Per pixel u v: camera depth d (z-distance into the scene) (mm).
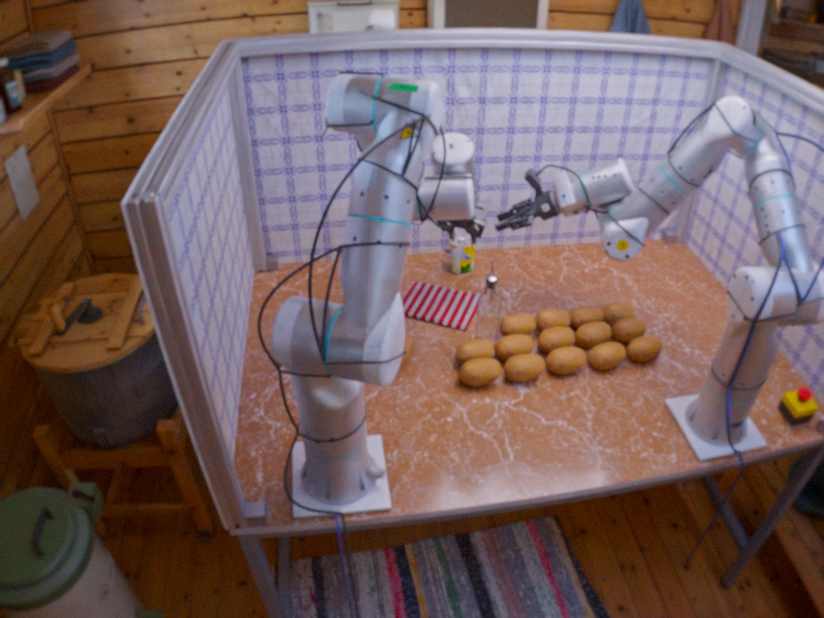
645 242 2023
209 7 2007
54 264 2160
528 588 1808
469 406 1397
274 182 1726
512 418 1366
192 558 1872
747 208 1656
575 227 1969
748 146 1208
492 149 1765
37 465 1861
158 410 1720
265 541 1945
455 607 1759
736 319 1126
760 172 1165
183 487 1783
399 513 1157
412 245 1921
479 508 1181
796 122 1391
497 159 1787
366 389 1440
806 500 1754
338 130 997
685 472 1237
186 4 1985
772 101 1474
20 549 1196
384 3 1939
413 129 923
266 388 1436
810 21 4631
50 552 1205
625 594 1778
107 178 2321
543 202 1526
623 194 1453
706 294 1774
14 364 1788
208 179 1225
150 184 764
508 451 1287
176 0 1969
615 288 1794
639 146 1823
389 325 939
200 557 1878
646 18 2169
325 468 1116
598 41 1577
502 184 1839
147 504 1858
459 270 1832
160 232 733
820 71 4888
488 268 1874
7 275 1806
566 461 1262
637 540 1944
